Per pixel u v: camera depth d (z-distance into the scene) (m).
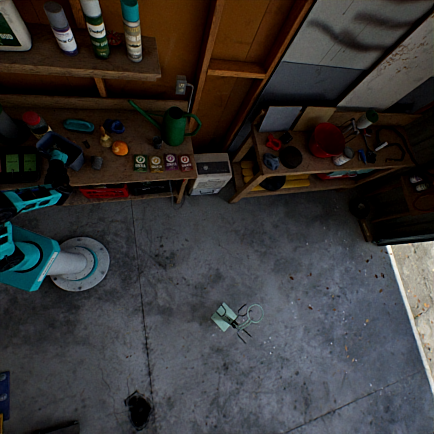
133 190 1.922
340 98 1.767
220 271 2.263
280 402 2.127
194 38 1.189
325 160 1.798
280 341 2.260
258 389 2.103
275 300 2.344
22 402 1.655
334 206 2.830
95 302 1.920
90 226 2.044
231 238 2.373
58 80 1.295
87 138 1.364
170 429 1.854
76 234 2.000
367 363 2.456
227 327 2.151
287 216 2.616
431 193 2.181
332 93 1.688
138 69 0.996
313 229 2.669
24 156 1.245
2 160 1.216
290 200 2.677
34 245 1.112
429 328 2.784
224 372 2.059
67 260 1.448
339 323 2.477
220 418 1.967
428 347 2.715
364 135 1.952
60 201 0.882
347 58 1.377
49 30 0.928
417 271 2.944
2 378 1.631
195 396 1.955
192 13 1.067
